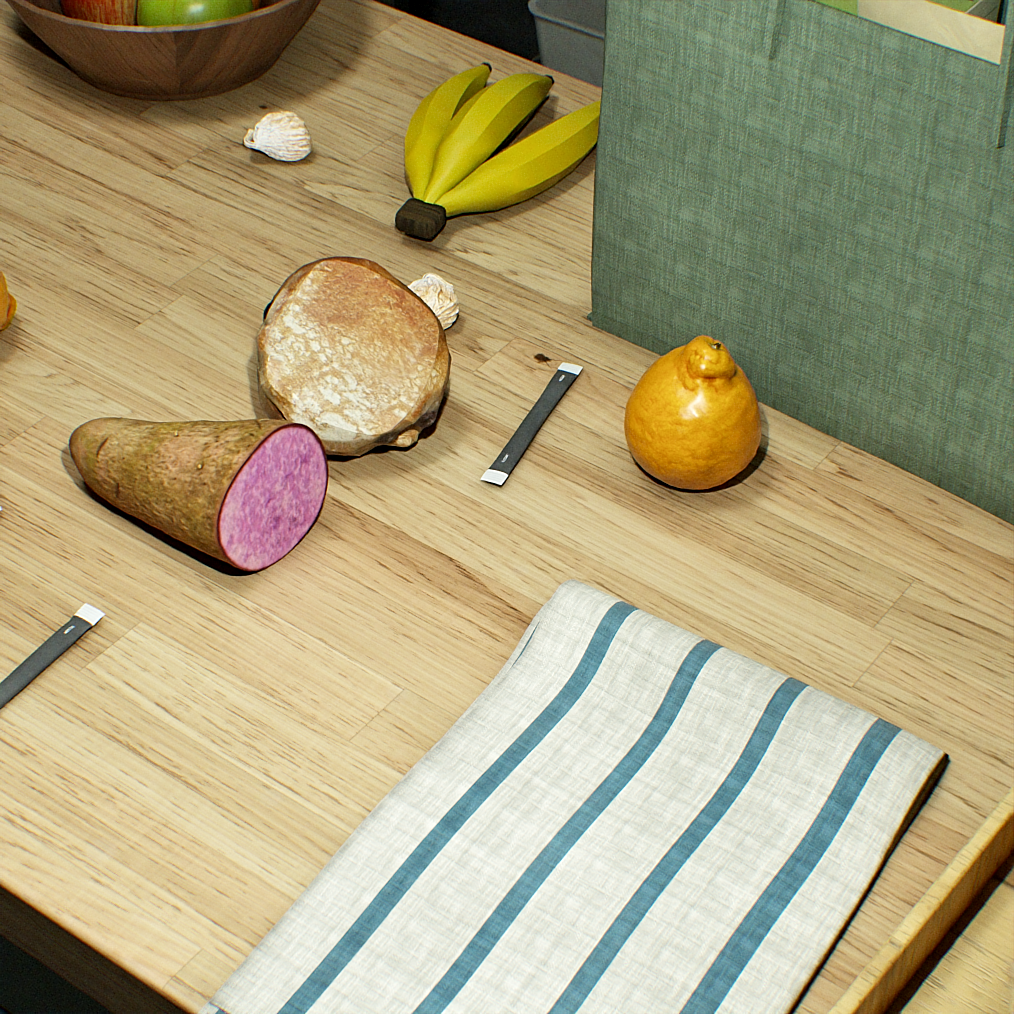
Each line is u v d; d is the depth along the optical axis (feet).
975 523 3.642
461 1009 2.865
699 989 2.898
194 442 3.455
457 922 2.972
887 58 3.308
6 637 3.397
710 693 3.248
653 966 2.924
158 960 2.940
